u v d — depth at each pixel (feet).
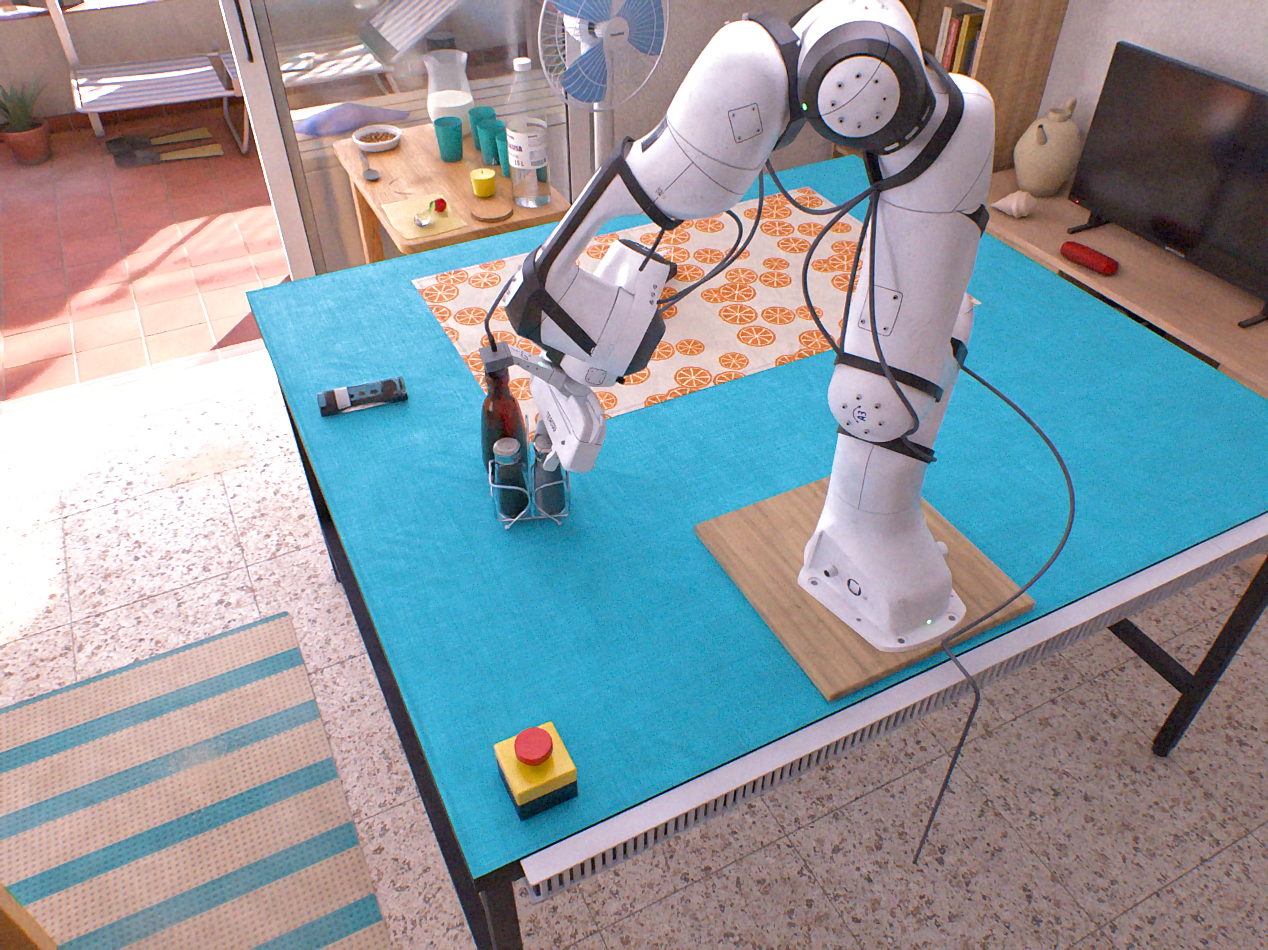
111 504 8.448
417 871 5.924
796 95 2.926
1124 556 4.329
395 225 7.209
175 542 8.090
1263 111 7.153
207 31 14.957
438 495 4.647
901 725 3.823
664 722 3.670
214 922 5.677
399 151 8.261
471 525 4.489
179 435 9.180
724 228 6.743
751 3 9.797
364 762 6.501
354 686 6.973
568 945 5.586
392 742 6.618
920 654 3.852
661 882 5.869
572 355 3.643
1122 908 5.743
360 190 7.801
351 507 4.583
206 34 14.974
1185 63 7.638
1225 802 6.266
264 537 8.133
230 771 6.435
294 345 5.638
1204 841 6.062
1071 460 4.836
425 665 3.876
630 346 3.548
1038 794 6.311
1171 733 6.350
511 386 5.319
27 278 11.451
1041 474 4.755
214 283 11.352
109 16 14.265
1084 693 6.914
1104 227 8.862
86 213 12.751
